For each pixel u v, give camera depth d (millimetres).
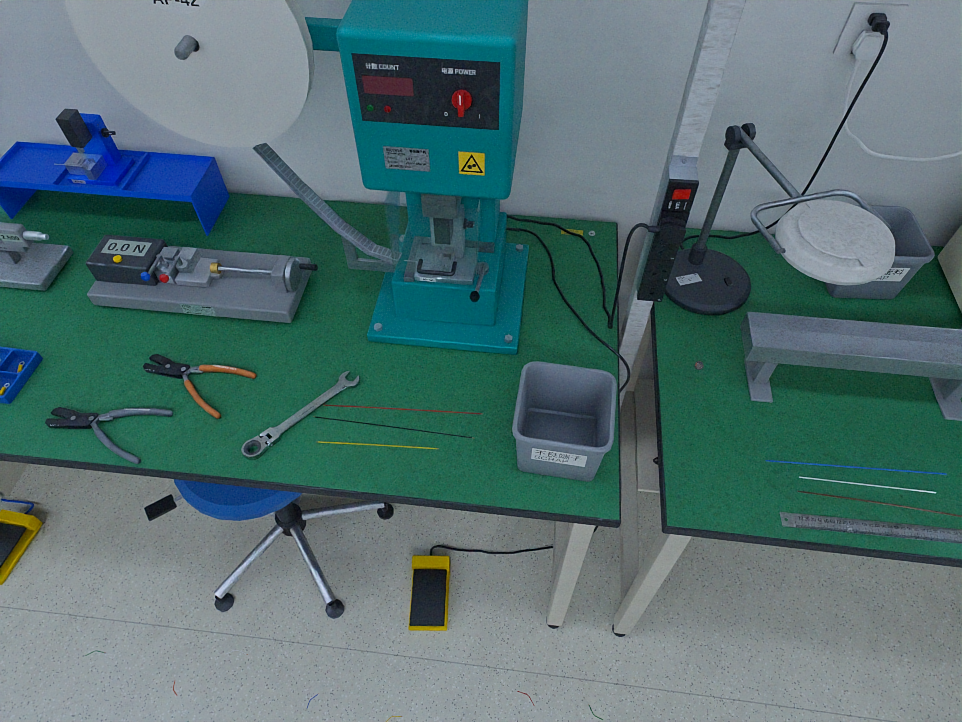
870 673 1627
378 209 1554
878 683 1613
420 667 1635
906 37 1158
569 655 1651
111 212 1548
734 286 1367
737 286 1367
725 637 1677
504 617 1707
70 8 975
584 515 1080
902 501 1095
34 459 1153
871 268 944
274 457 1148
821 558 1803
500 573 1778
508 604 1728
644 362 1957
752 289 1392
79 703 1591
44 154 1519
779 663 1640
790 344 1162
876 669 1632
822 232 981
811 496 1101
